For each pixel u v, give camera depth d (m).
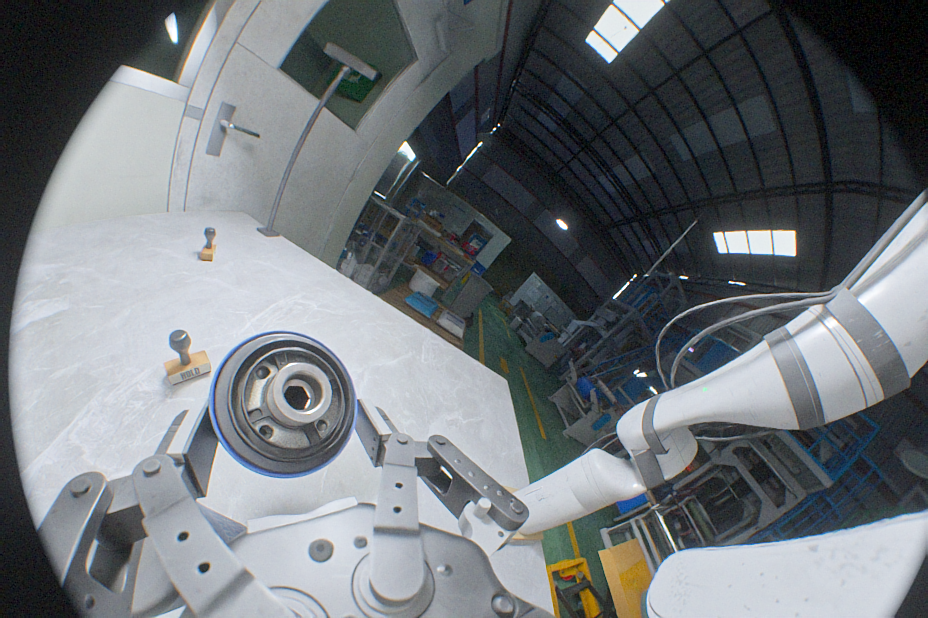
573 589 0.673
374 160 0.777
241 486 0.106
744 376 0.093
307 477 0.169
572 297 11.507
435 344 0.620
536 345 5.009
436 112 2.968
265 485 0.127
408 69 0.333
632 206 6.256
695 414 0.135
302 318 0.310
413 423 0.350
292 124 0.248
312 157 0.441
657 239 6.865
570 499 0.243
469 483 0.071
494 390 0.667
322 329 0.334
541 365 5.160
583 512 0.236
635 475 0.214
